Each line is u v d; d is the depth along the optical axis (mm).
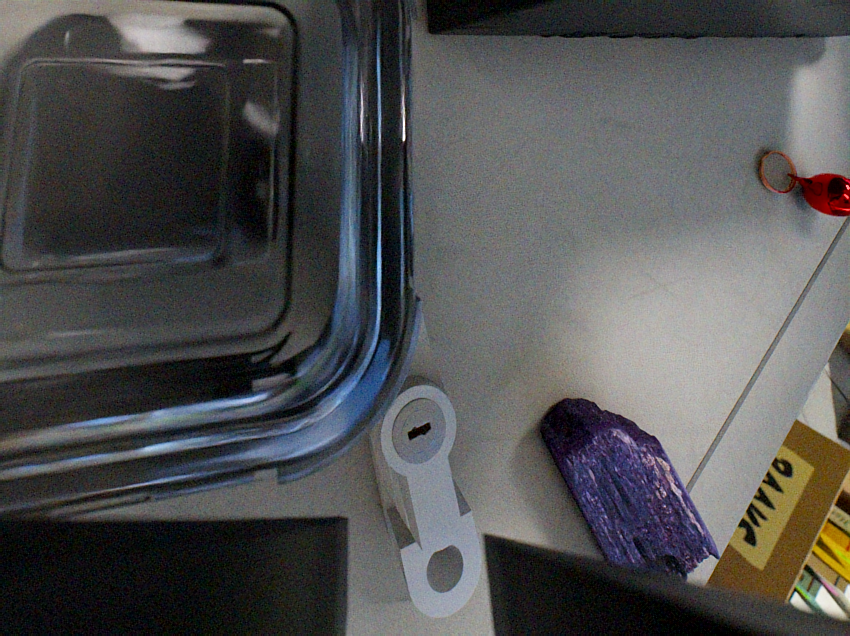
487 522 140
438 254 149
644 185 174
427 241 149
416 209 150
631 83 180
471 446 142
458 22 137
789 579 750
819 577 784
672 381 164
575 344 157
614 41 181
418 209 150
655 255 170
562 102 170
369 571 130
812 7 114
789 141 196
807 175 195
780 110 197
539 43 172
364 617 128
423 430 116
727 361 171
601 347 159
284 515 127
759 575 774
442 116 157
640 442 138
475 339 148
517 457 146
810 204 186
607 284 163
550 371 153
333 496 131
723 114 189
